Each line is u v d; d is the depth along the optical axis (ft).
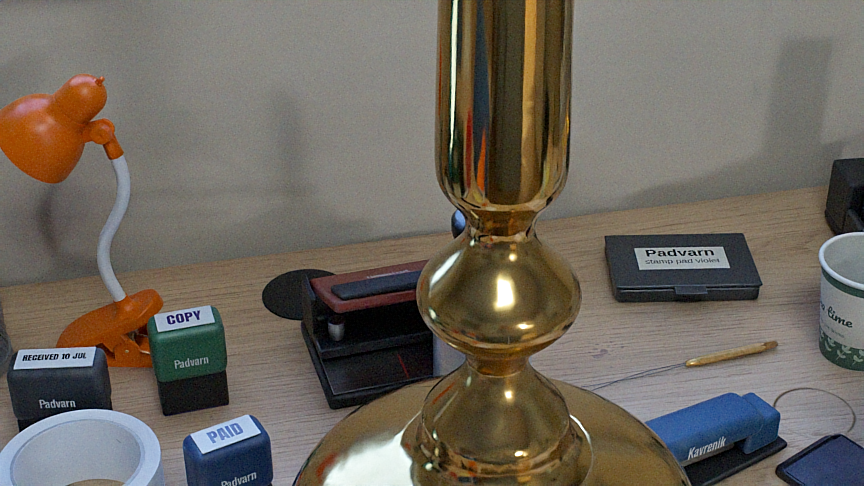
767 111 4.031
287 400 3.344
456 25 1.959
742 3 3.829
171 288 3.723
